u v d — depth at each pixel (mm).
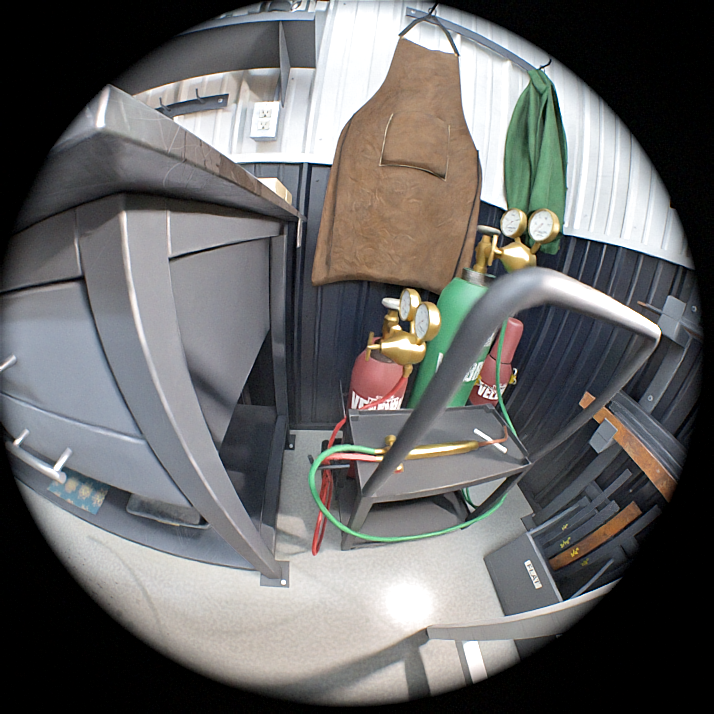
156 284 106
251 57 305
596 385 537
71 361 98
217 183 88
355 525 399
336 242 667
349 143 502
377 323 854
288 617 378
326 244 659
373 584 494
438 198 593
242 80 378
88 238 67
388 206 604
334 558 566
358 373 583
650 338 149
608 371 492
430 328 348
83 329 90
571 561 367
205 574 432
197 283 221
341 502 617
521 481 796
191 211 127
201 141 53
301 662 261
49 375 99
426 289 766
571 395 643
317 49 356
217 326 290
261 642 295
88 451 146
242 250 359
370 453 414
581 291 101
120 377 107
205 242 159
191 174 65
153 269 101
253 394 956
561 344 708
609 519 331
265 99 437
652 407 295
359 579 508
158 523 398
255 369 896
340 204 602
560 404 690
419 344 418
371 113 457
